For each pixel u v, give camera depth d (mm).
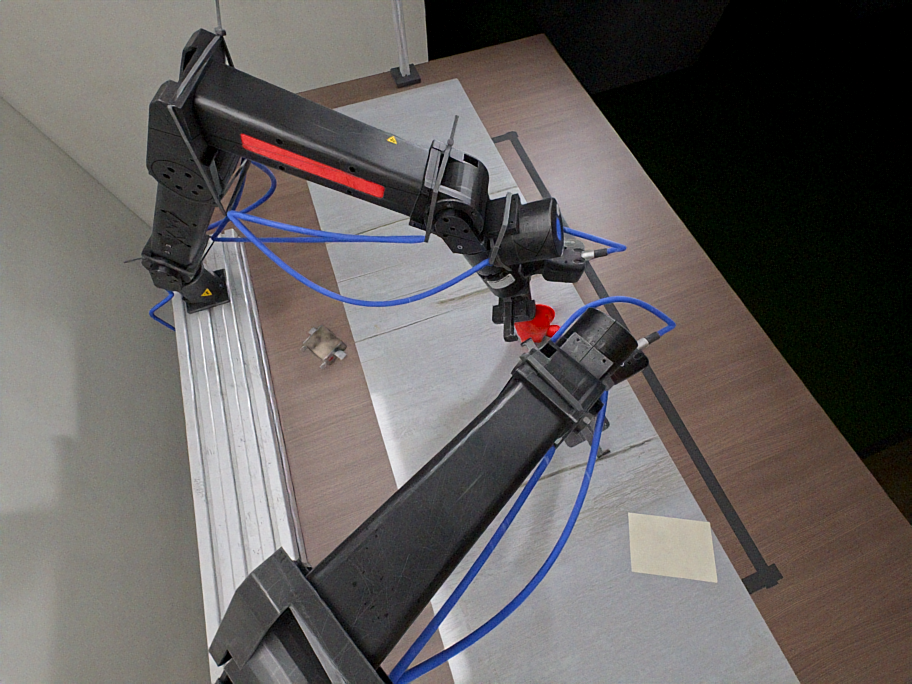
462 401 631
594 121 882
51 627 718
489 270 448
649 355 665
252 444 568
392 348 667
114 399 1042
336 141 327
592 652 505
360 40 1219
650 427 616
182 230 456
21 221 958
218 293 650
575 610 522
